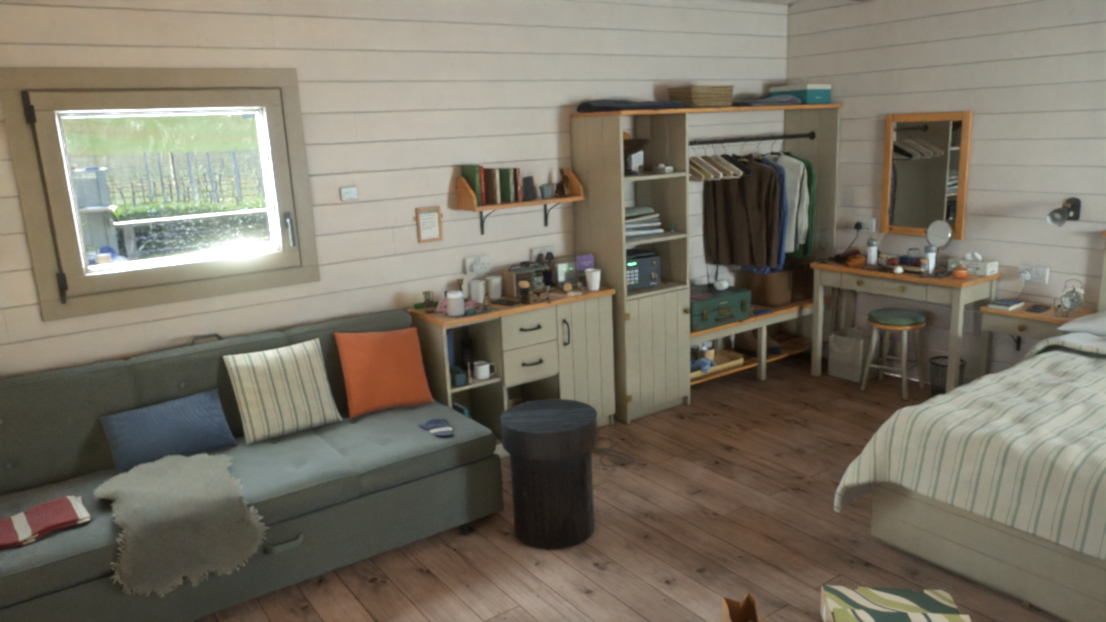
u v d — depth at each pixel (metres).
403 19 3.876
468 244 4.288
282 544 2.886
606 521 3.475
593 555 3.204
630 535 3.348
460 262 4.276
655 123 4.659
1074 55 4.081
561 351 4.259
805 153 5.488
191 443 3.203
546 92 4.418
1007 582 2.774
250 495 2.877
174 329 3.501
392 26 3.850
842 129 5.246
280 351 3.475
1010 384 3.311
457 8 4.031
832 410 4.660
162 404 3.241
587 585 2.996
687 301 4.690
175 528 2.671
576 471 3.219
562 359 4.272
